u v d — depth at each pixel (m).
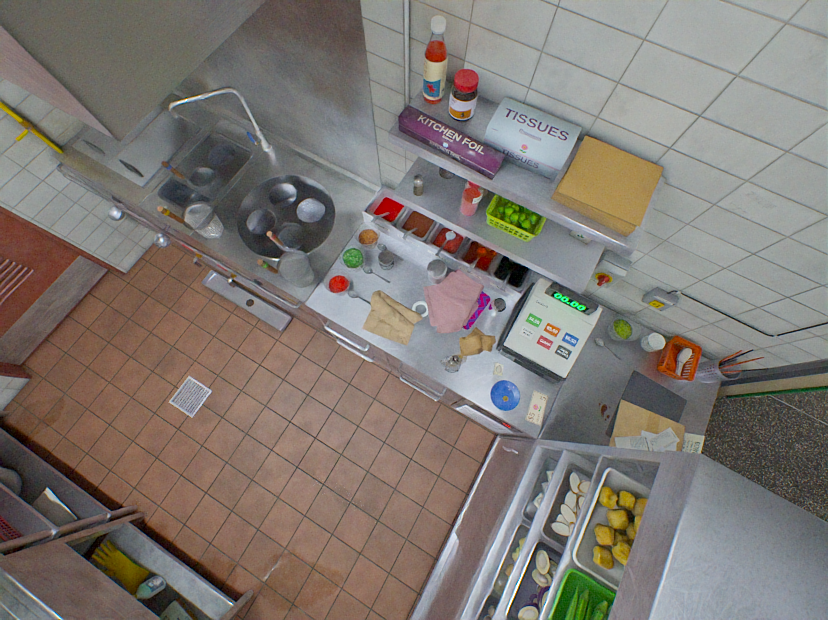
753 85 0.731
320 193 1.844
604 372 1.586
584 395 1.554
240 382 2.402
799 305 1.124
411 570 2.085
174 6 0.576
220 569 2.076
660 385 1.566
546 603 0.880
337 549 2.113
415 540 2.131
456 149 0.962
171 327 2.512
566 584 0.890
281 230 1.785
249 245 1.749
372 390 2.395
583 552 0.911
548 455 1.465
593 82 0.882
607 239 0.938
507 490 1.547
